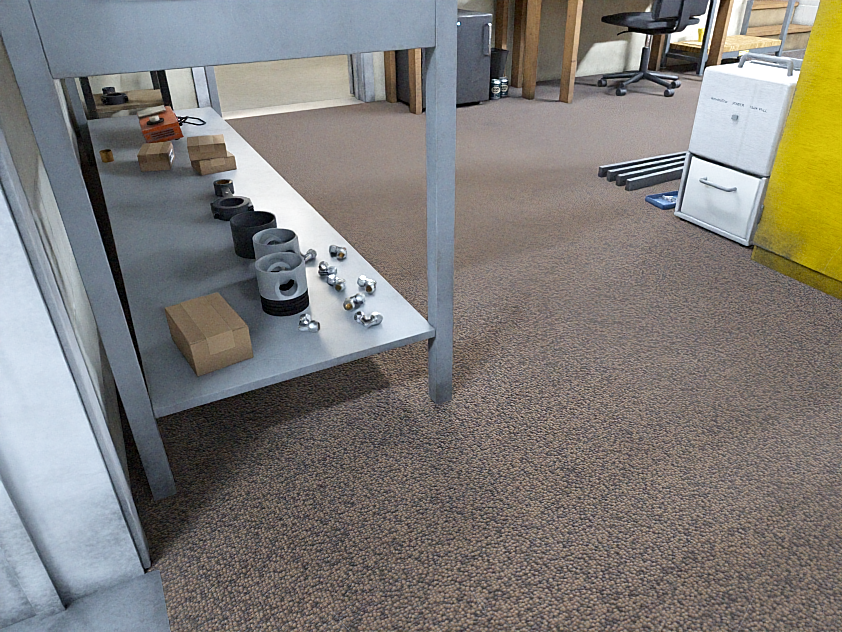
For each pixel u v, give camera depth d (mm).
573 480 1199
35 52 776
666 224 2269
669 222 2285
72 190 865
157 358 1213
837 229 1727
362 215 2366
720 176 2103
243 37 878
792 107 1754
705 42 4573
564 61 3886
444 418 1357
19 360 780
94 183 2705
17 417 811
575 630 939
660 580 1011
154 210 1884
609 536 1086
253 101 4079
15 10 749
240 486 1192
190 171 2202
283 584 1010
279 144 3204
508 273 1945
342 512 1136
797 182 1795
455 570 1030
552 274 1937
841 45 1603
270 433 1320
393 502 1155
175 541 1084
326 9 912
